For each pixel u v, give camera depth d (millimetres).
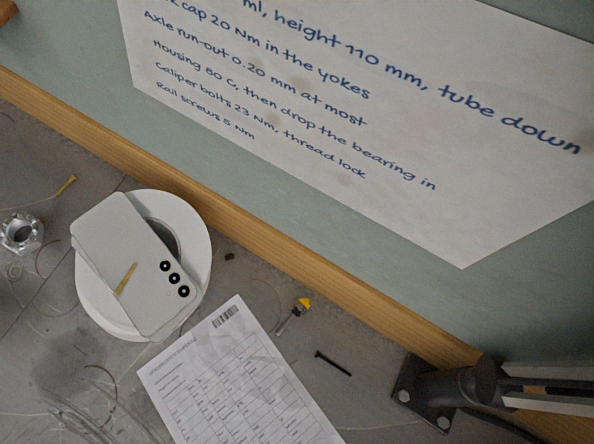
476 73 238
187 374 585
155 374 586
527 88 230
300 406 570
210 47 342
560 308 349
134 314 505
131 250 536
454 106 261
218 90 380
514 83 232
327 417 566
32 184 699
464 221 332
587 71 209
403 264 428
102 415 569
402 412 568
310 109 332
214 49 342
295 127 358
